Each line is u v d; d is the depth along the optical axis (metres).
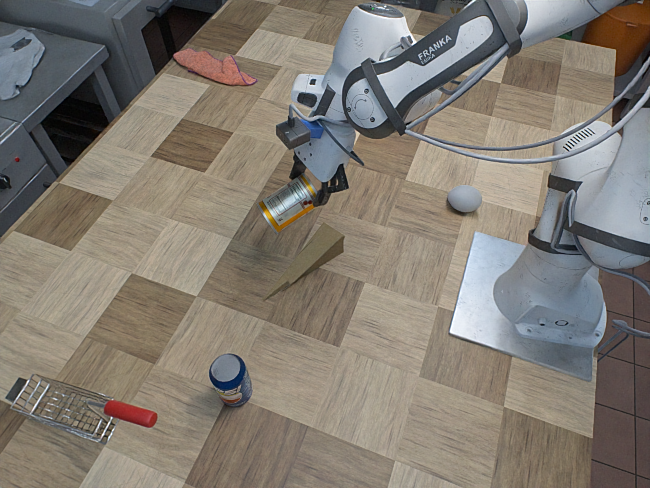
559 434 0.861
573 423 0.872
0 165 1.308
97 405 0.732
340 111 0.769
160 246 1.095
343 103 0.664
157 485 0.811
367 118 0.642
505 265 1.055
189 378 0.918
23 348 0.952
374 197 1.182
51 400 0.893
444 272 1.057
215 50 1.536
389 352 0.949
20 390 0.843
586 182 0.700
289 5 1.694
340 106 0.764
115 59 1.619
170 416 0.877
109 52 1.603
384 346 0.957
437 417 0.877
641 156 0.620
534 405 0.890
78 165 1.241
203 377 0.919
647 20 2.255
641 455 1.640
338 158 0.829
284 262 1.071
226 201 1.173
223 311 1.000
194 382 0.913
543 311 0.914
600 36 2.393
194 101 1.390
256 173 1.227
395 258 1.078
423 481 0.816
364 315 0.996
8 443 0.849
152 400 0.893
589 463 0.833
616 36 2.339
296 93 0.770
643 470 1.613
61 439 0.853
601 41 2.402
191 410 0.883
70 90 1.468
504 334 0.960
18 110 1.366
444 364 0.936
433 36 0.573
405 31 0.690
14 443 0.849
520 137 1.307
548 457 0.839
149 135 1.307
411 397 0.898
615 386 1.778
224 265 1.066
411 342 0.962
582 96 1.409
